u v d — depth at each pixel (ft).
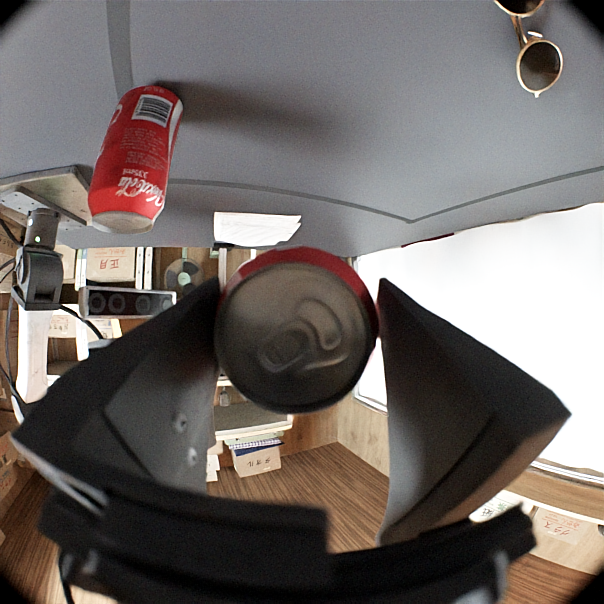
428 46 0.305
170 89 0.446
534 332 1.225
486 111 0.463
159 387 0.169
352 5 0.233
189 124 0.621
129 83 0.372
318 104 0.583
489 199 1.084
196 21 0.250
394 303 0.258
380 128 0.680
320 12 0.260
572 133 0.344
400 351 0.242
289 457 6.655
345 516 4.001
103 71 0.293
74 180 0.678
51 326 3.335
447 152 0.751
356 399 3.015
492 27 0.173
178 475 0.176
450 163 0.825
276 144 0.799
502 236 1.434
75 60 0.211
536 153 0.554
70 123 0.412
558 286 1.024
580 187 0.609
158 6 0.178
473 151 0.697
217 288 0.305
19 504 1.608
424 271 2.212
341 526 3.694
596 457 0.531
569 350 0.937
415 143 0.736
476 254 1.644
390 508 0.215
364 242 2.330
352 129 0.702
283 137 0.757
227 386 6.155
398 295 0.254
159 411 0.165
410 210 1.432
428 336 0.188
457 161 0.797
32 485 2.442
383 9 0.230
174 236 1.887
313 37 0.334
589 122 0.245
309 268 0.251
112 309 0.517
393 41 0.317
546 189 0.776
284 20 0.283
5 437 1.864
